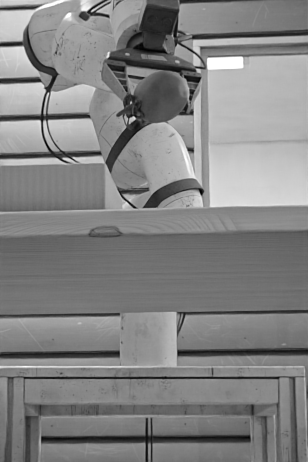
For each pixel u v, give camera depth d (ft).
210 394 5.369
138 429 9.974
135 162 5.901
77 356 10.204
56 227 3.144
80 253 3.370
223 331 10.104
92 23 5.180
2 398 5.333
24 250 3.325
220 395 5.369
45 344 10.229
